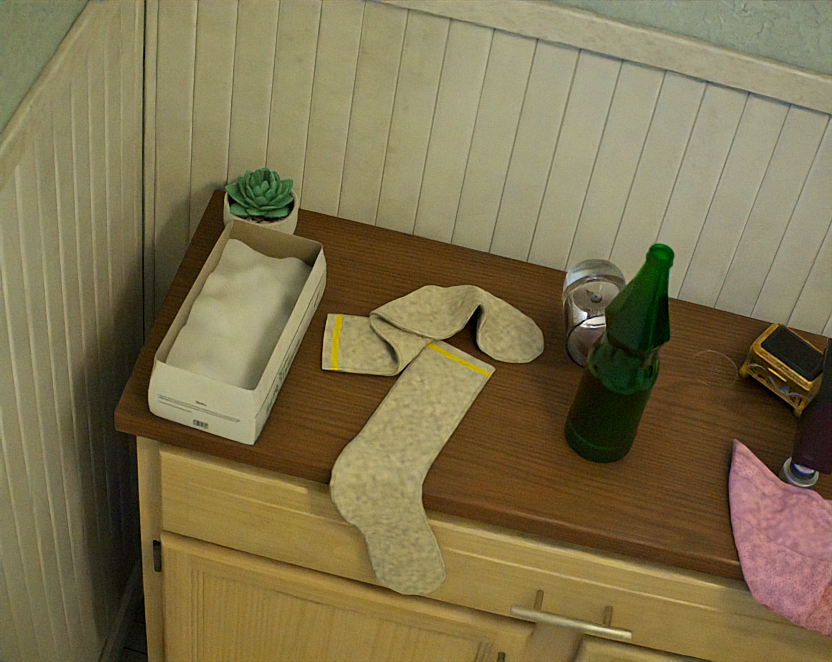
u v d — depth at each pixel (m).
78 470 1.690
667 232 1.579
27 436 1.440
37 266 1.348
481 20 1.414
